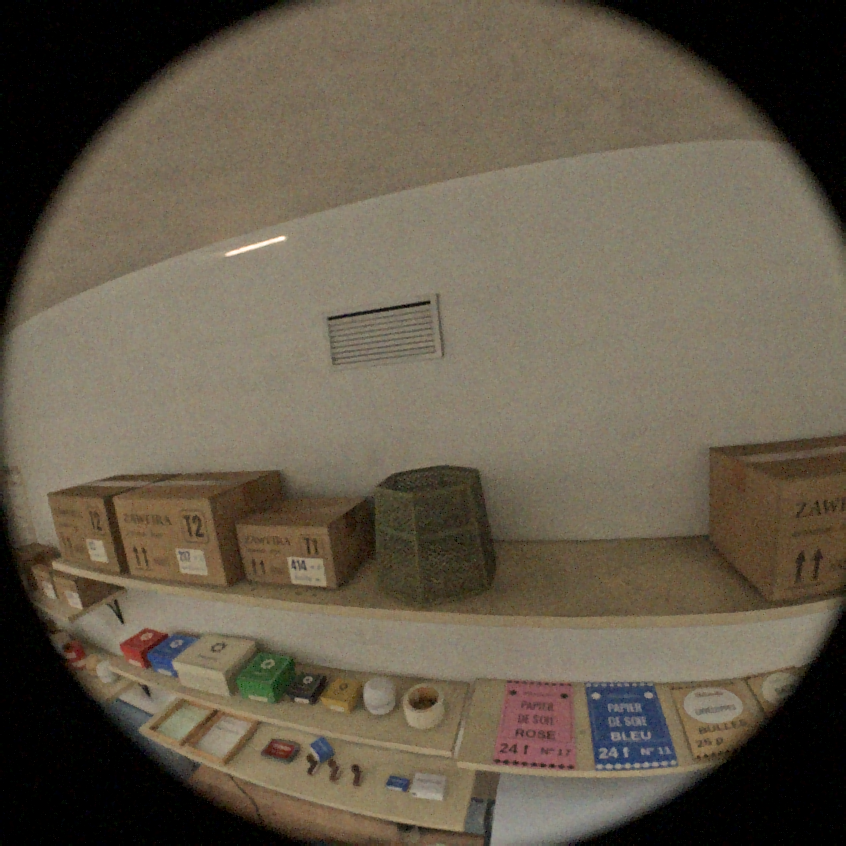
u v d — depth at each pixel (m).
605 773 0.669
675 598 0.610
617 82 0.547
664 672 0.876
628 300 0.802
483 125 0.660
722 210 0.730
